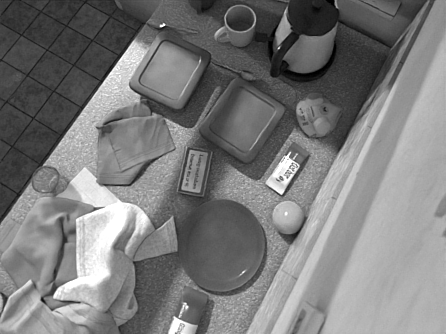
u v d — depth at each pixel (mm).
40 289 1025
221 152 1147
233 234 1077
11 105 2127
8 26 2259
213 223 1084
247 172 1132
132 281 1034
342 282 474
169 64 1160
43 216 1063
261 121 1114
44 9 2292
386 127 713
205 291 1041
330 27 1024
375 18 1194
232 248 1066
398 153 538
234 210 1090
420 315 265
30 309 996
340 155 1056
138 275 1050
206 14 1276
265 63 1229
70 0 2311
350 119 1180
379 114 864
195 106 1187
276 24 1268
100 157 1127
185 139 1157
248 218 1082
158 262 1060
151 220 1091
